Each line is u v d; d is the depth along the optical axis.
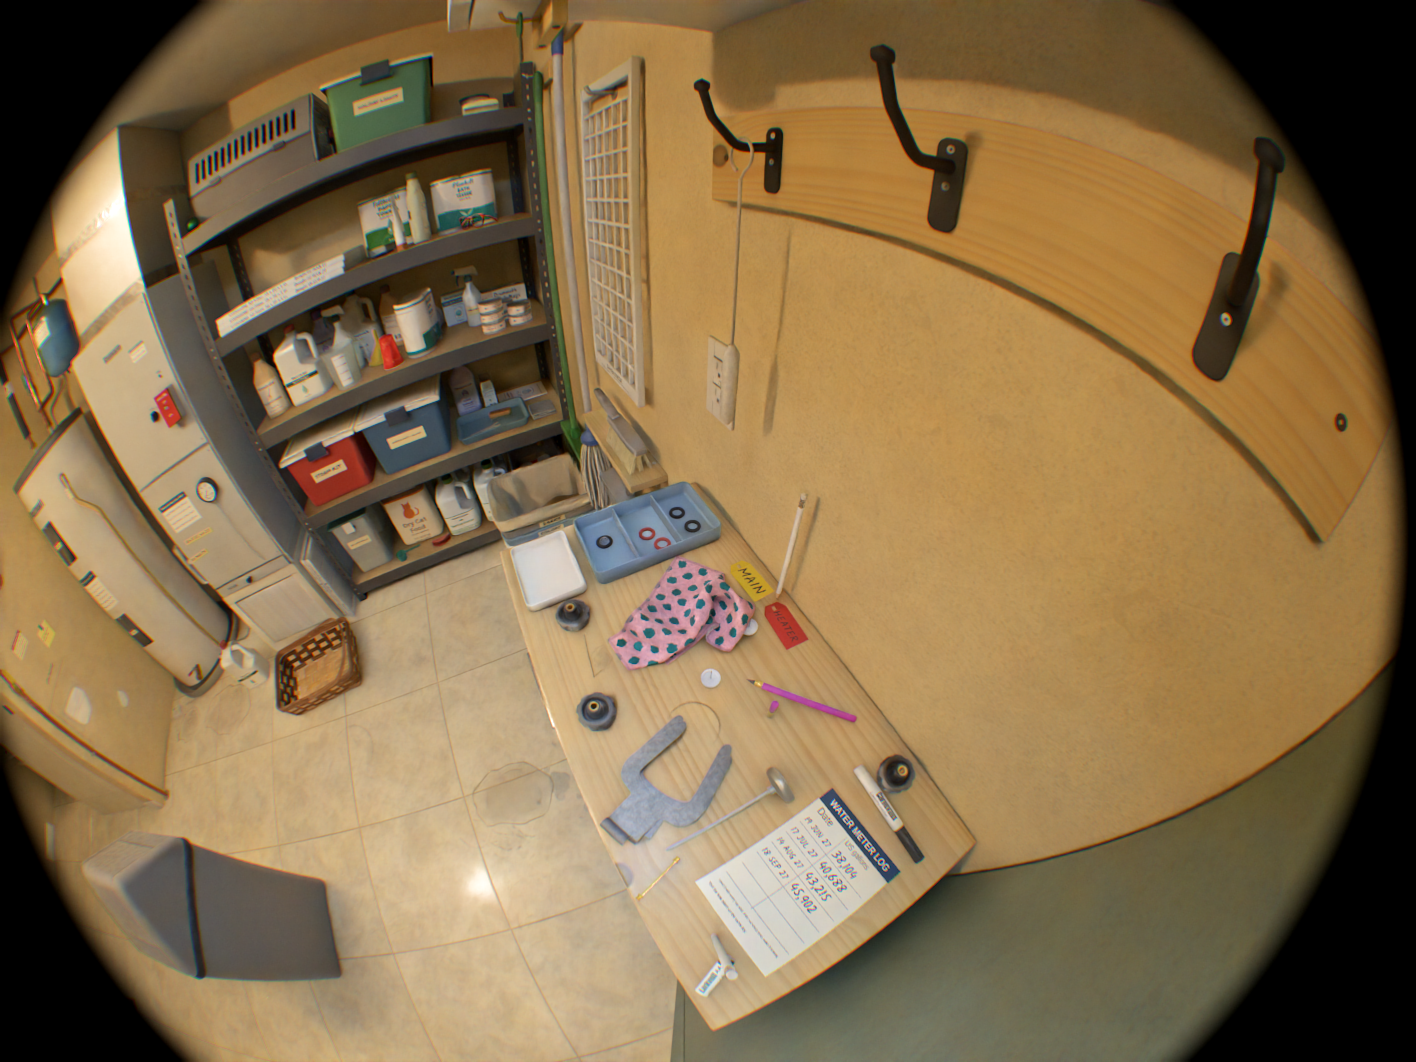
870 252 0.273
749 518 0.630
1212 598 0.115
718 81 0.293
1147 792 0.154
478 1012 0.623
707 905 0.327
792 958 0.281
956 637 0.334
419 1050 0.463
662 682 0.504
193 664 1.091
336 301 1.167
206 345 0.667
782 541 0.567
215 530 0.936
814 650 0.532
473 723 1.297
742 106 0.292
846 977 0.287
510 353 1.747
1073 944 0.111
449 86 0.816
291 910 0.569
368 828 0.976
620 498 1.082
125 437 0.519
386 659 1.435
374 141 0.632
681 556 0.640
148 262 0.357
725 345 0.512
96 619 0.616
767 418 0.498
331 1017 0.430
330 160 0.593
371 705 1.293
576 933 0.857
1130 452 0.155
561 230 0.982
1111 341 0.143
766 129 0.267
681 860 0.361
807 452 0.453
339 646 1.437
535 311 1.439
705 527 0.676
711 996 0.257
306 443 1.159
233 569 1.058
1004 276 0.175
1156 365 0.113
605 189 0.589
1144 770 0.159
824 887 0.332
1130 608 0.173
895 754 0.417
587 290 0.952
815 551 0.504
